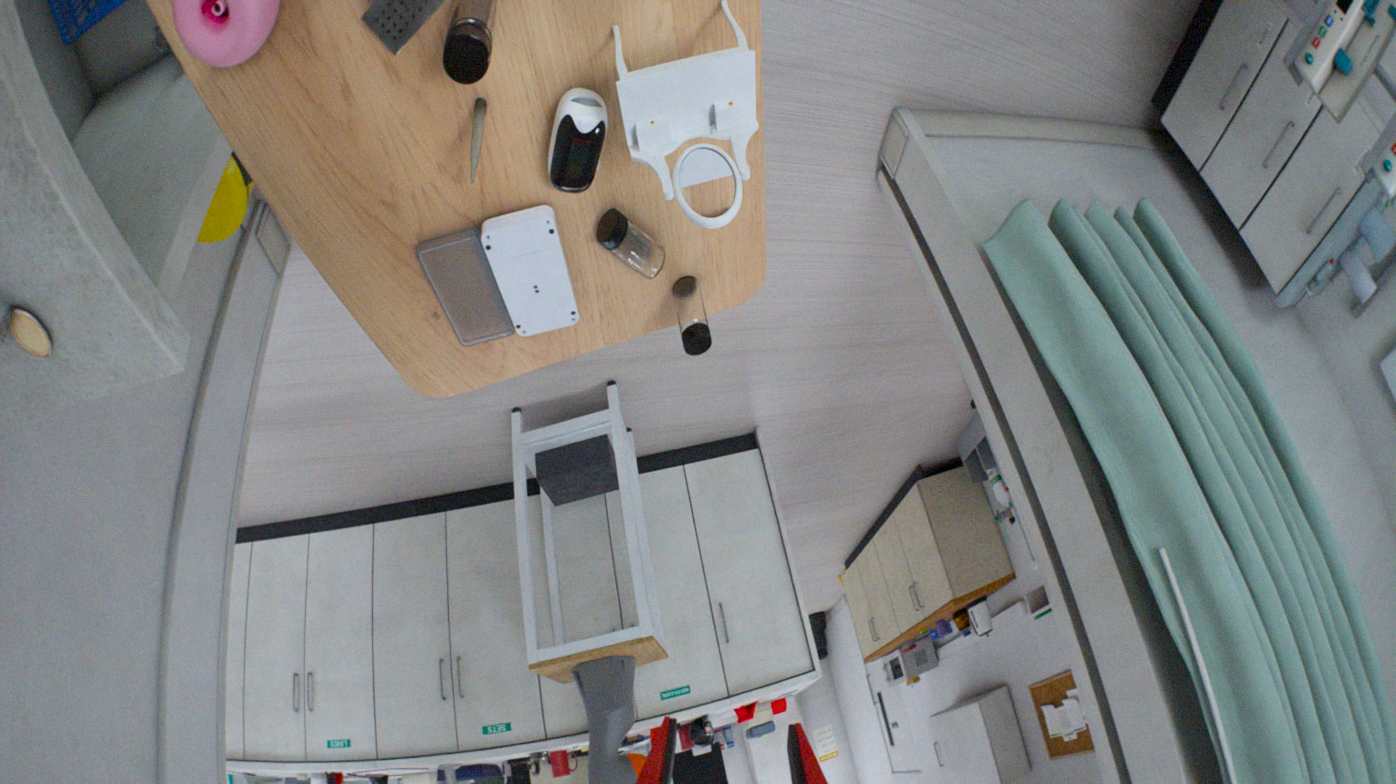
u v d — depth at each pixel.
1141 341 0.969
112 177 0.404
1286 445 0.859
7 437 0.306
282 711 1.781
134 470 0.614
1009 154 1.523
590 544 2.382
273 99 0.271
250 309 1.035
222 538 0.833
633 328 0.559
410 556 2.229
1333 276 1.218
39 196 0.170
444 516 2.342
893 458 3.639
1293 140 1.098
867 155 1.630
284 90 0.271
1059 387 1.121
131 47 0.485
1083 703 1.027
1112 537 0.936
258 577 2.026
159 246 0.363
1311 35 0.693
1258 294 1.456
